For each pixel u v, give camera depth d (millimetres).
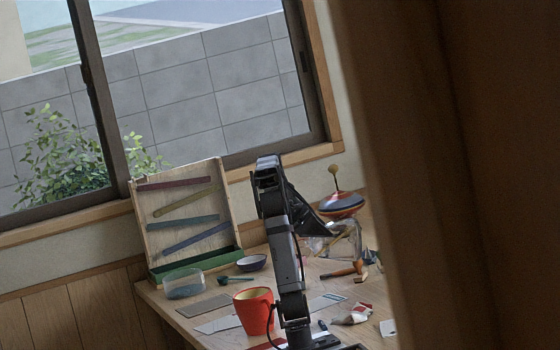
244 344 3674
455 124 743
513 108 670
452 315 754
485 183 725
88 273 4504
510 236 713
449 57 729
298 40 4688
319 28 4672
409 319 746
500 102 682
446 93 739
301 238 4654
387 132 729
